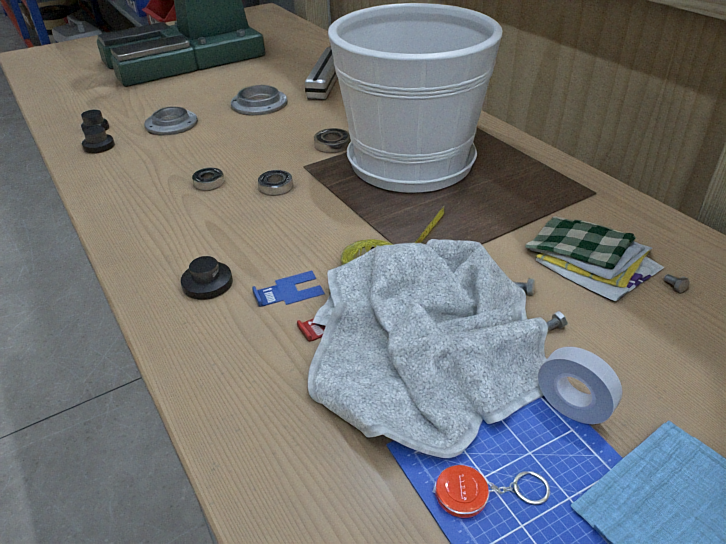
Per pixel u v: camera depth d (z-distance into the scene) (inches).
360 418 21.16
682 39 35.93
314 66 47.60
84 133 39.66
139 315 27.40
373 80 30.67
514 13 46.27
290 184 35.57
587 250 29.37
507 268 29.56
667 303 27.35
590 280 28.40
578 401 21.98
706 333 25.81
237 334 26.32
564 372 21.41
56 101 46.90
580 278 28.53
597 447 21.36
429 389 21.89
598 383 20.59
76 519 56.36
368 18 35.84
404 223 32.59
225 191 35.80
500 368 23.01
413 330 23.57
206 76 50.44
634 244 30.45
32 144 117.63
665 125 38.82
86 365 71.61
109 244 31.79
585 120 44.10
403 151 33.27
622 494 19.78
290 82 49.04
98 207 34.67
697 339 25.55
